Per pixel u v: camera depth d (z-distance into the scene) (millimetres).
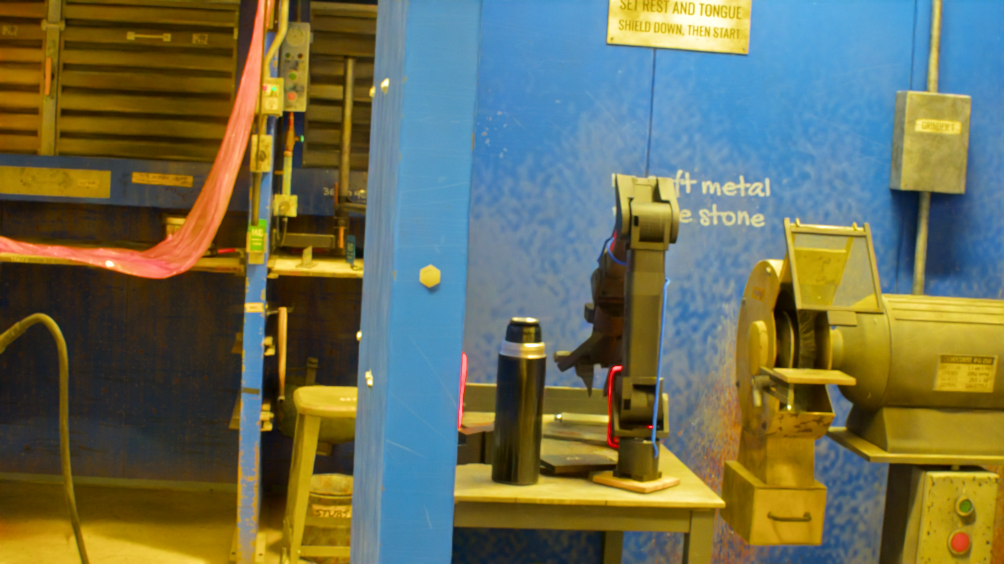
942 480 2430
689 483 2329
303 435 4215
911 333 2452
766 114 2847
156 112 5127
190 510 5421
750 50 2830
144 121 5122
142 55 5098
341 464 5786
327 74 5181
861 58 2858
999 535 2993
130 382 5657
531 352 2230
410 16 1642
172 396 5682
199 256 4940
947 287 2927
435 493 1701
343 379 5753
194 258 4930
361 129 5253
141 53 5097
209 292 5658
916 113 2818
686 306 2867
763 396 2476
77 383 5633
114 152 5119
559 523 2202
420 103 1653
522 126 2794
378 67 2578
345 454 5784
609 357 2626
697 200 2848
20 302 5576
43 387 5619
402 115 1654
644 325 2288
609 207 2830
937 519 2437
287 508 4530
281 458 5756
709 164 2844
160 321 5647
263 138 4576
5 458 5629
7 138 5072
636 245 2285
